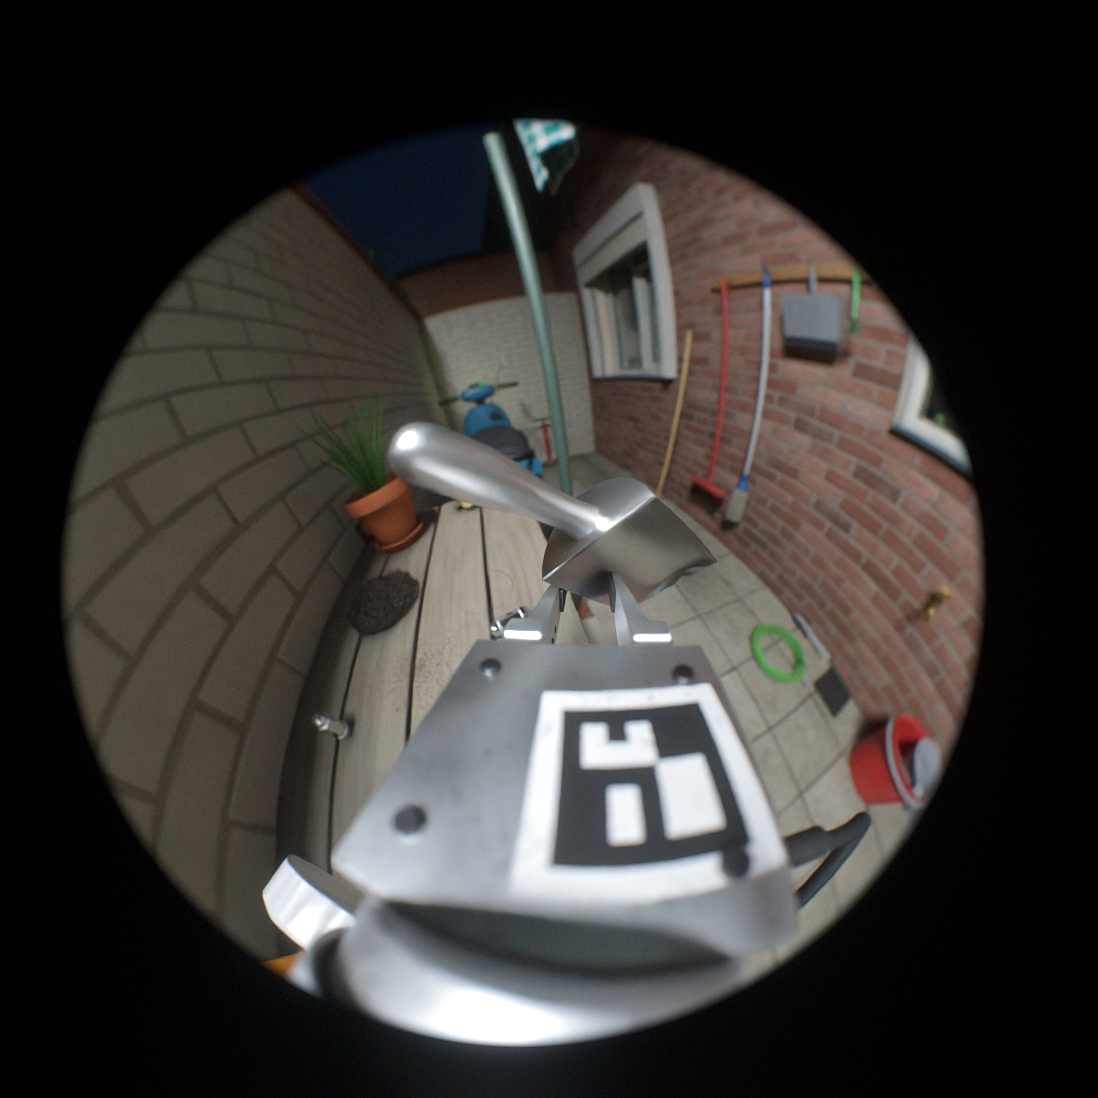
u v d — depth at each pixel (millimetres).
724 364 709
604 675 60
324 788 162
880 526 313
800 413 504
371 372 653
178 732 70
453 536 455
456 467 68
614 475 2251
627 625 85
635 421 1805
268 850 89
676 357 1022
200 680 117
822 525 588
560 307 1634
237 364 146
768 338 418
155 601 80
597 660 66
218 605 163
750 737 586
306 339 294
